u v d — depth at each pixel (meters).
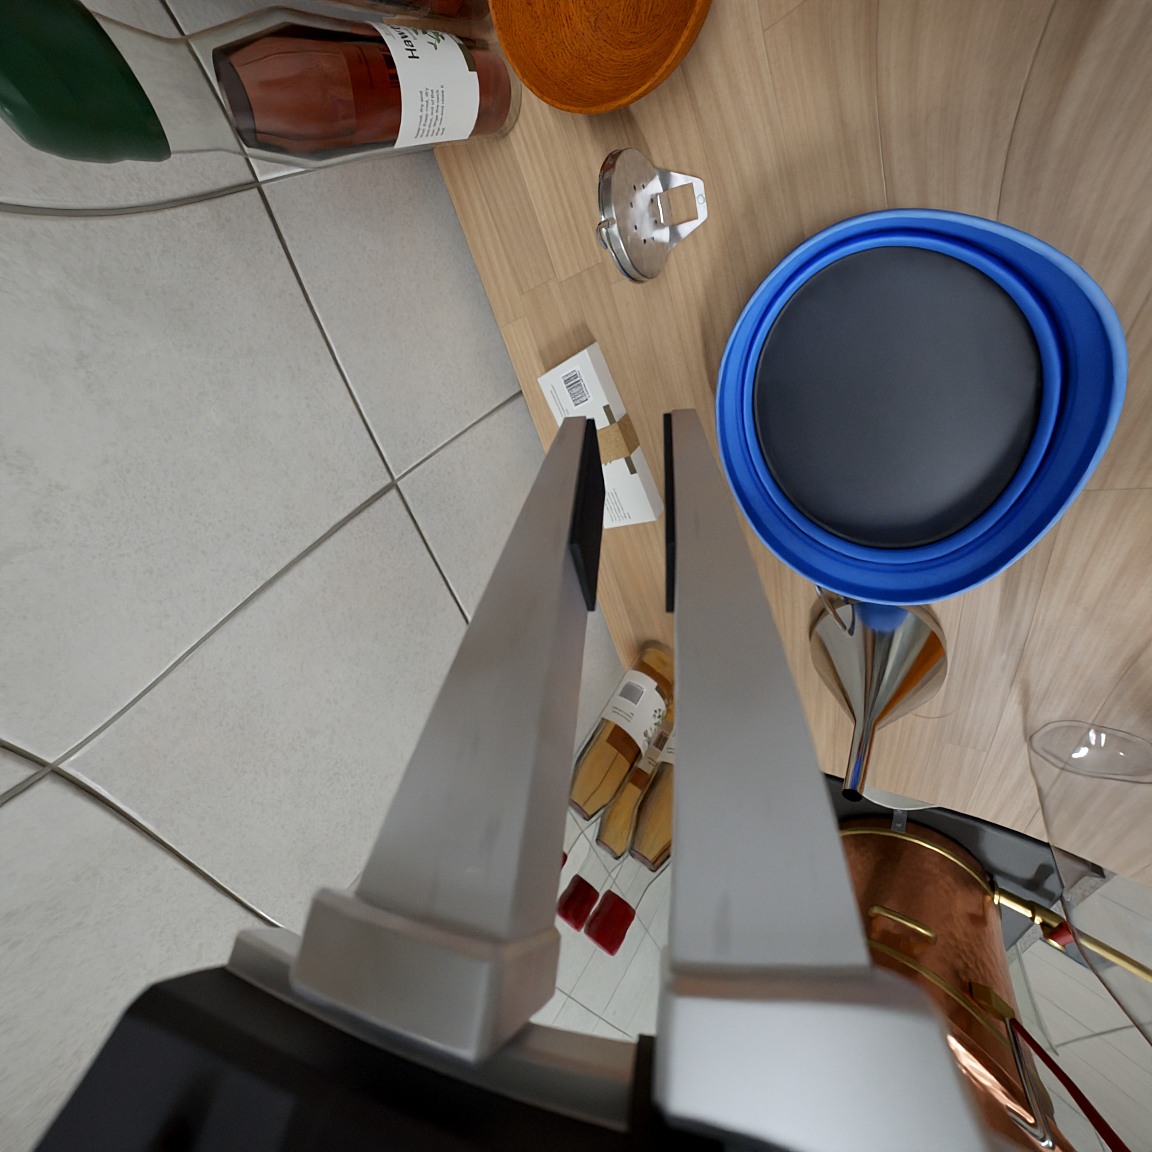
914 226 0.141
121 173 0.170
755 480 0.258
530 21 0.166
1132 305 0.121
